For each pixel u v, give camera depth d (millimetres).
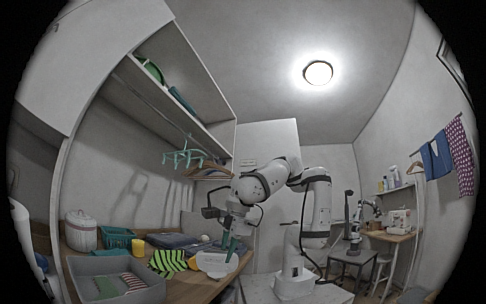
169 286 258
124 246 398
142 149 723
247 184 329
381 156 1282
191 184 1202
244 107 1682
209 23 662
